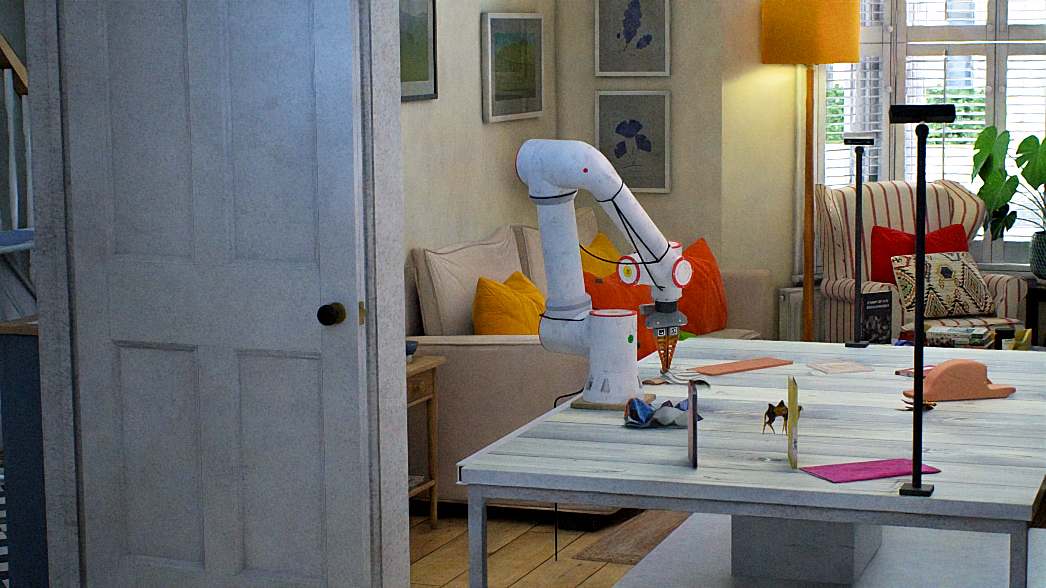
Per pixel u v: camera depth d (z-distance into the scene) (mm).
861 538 5264
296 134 5062
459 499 6814
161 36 5195
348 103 4972
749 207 8687
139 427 5378
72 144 5338
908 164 8980
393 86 5293
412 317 7017
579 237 8286
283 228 5112
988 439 4482
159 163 5246
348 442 5094
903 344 6865
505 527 6754
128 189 5297
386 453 5337
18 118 9592
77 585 5552
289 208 5098
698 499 4095
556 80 8802
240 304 5179
